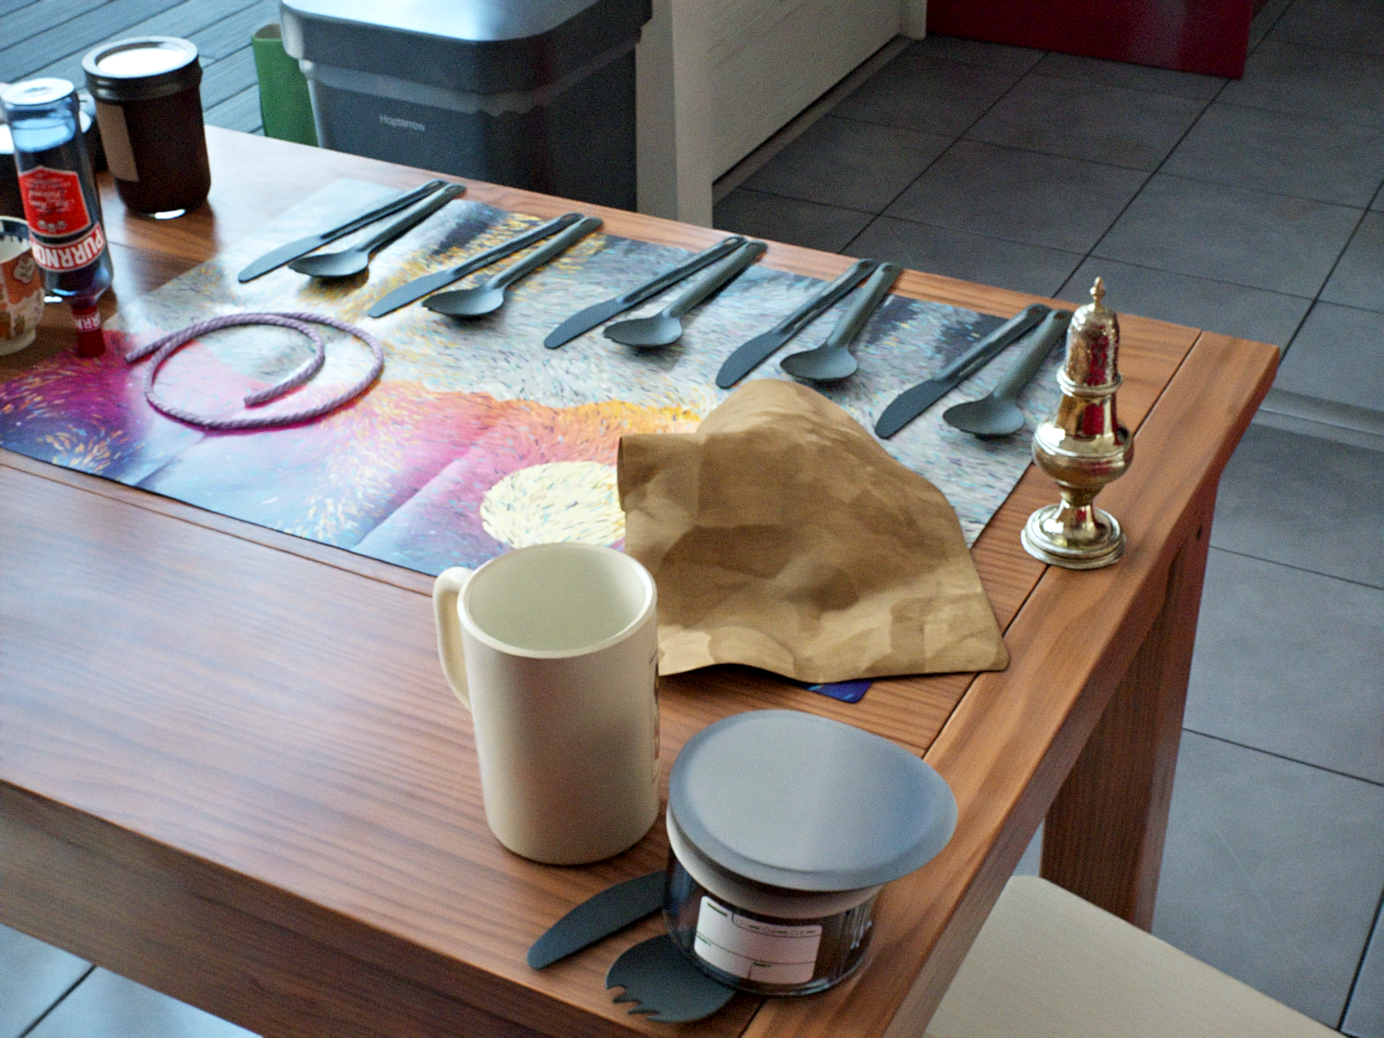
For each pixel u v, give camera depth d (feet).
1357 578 7.308
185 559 3.118
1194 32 11.429
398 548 3.124
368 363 3.621
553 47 6.160
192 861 2.561
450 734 2.744
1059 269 9.476
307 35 6.359
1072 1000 3.670
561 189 6.528
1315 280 9.323
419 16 6.180
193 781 2.673
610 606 2.537
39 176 3.435
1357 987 5.640
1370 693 6.744
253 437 3.413
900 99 11.325
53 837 2.826
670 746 2.712
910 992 2.345
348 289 3.876
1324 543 7.502
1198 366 3.565
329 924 2.484
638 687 2.407
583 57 6.330
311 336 3.691
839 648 2.858
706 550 2.953
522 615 2.546
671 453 2.962
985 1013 3.648
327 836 2.576
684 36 8.728
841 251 9.701
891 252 9.669
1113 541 3.057
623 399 3.503
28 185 3.453
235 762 2.704
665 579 2.957
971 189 10.268
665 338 3.667
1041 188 10.260
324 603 3.010
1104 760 3.933
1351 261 9.482
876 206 10.115
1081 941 3.794
